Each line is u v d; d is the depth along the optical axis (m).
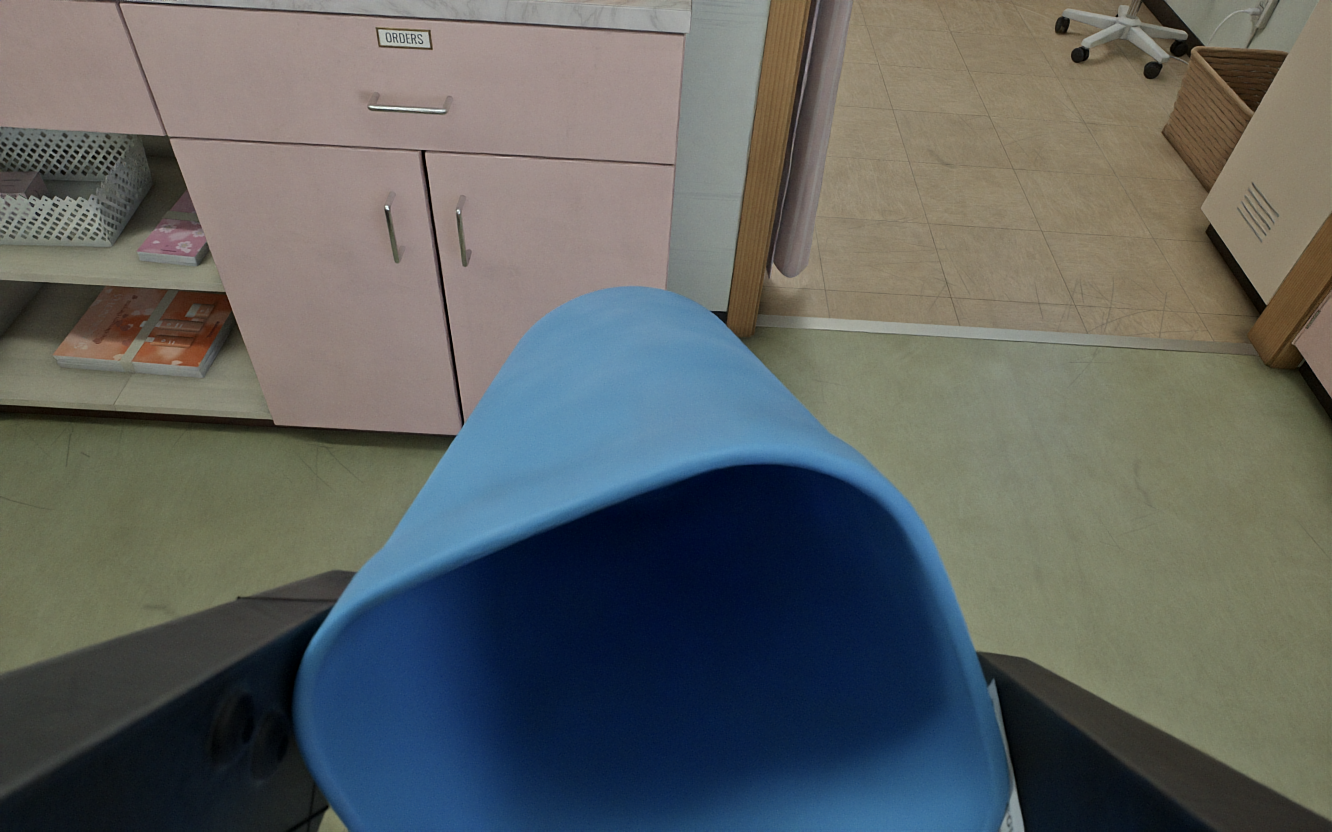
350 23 1.116
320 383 1.579
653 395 0.099
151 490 1.650
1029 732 0.094
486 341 1.498
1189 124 2.643
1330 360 1.881
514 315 1.456
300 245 1.365
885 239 2.320
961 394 1.941
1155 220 2.456
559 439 0.097
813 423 0.096
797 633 0.140
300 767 0.090
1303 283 1.955
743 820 0.117
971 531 1.689
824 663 0.132
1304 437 1.908
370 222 1.332
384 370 1.553
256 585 1.526
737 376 0.106
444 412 1.625
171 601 1.496
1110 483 1.789
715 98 1.629
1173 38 3.148
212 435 1.749
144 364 1.701
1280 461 1.856
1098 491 1.773
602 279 1.399
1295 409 1.967
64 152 1.714
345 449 1.743
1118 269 2.289
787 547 0.153
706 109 1.645
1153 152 2.714
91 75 1.173
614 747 0.134
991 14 3.364
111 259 1.501
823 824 0.112
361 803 0.090
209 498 1.645
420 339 1.499
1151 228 2.428
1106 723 0.087
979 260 2.281
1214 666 1.518
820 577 0.141
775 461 0.078
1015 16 3.364
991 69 3.040
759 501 0.167
